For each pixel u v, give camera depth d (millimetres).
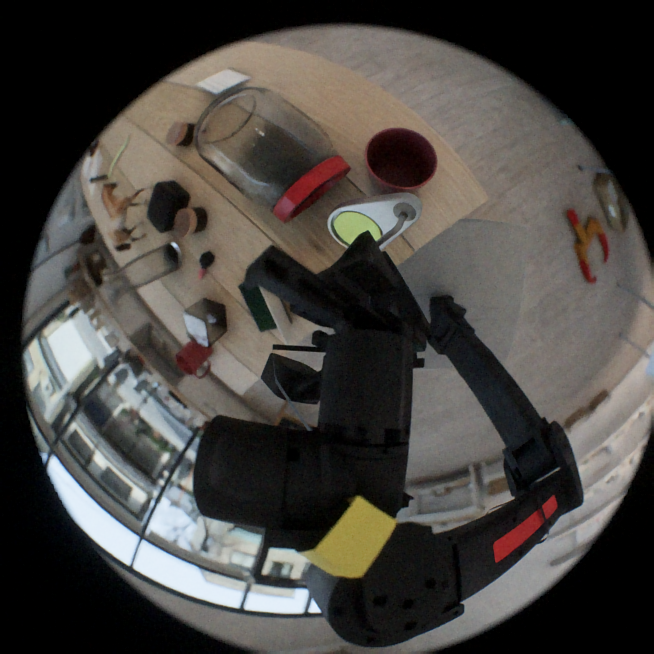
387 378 98
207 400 1743
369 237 134
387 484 82
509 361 1158
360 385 96
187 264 369
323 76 112
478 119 375
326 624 817
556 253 647
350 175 235
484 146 474
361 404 93
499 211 665
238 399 2068
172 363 1852
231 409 1906
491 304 377
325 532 60
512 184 545
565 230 537
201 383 1778
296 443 87
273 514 61
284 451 79
